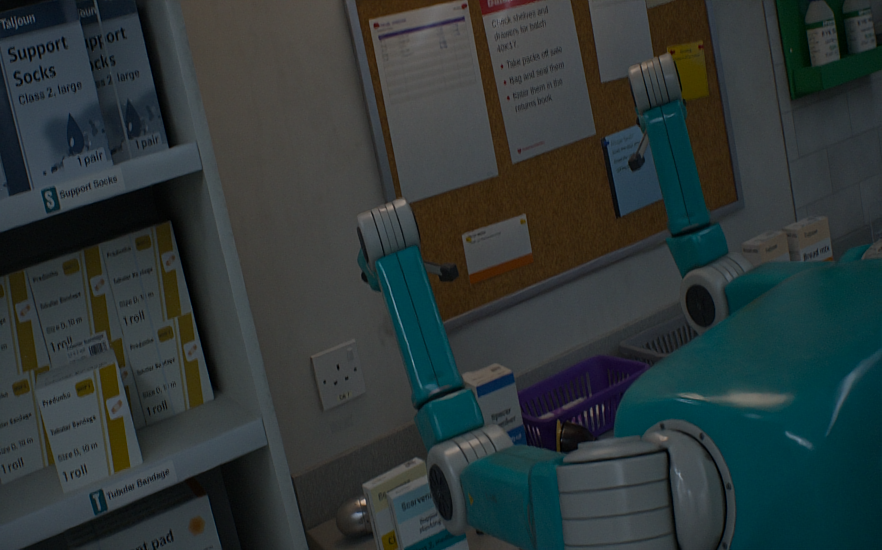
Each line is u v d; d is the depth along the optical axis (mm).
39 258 1379
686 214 1406
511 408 1610
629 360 1841
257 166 1646
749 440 785
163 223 1355
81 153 1150
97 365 1190
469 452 1076
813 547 756
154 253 1350
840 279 1014
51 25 1126
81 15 1197
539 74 1882
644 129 1528
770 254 2022
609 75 1959
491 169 1843
